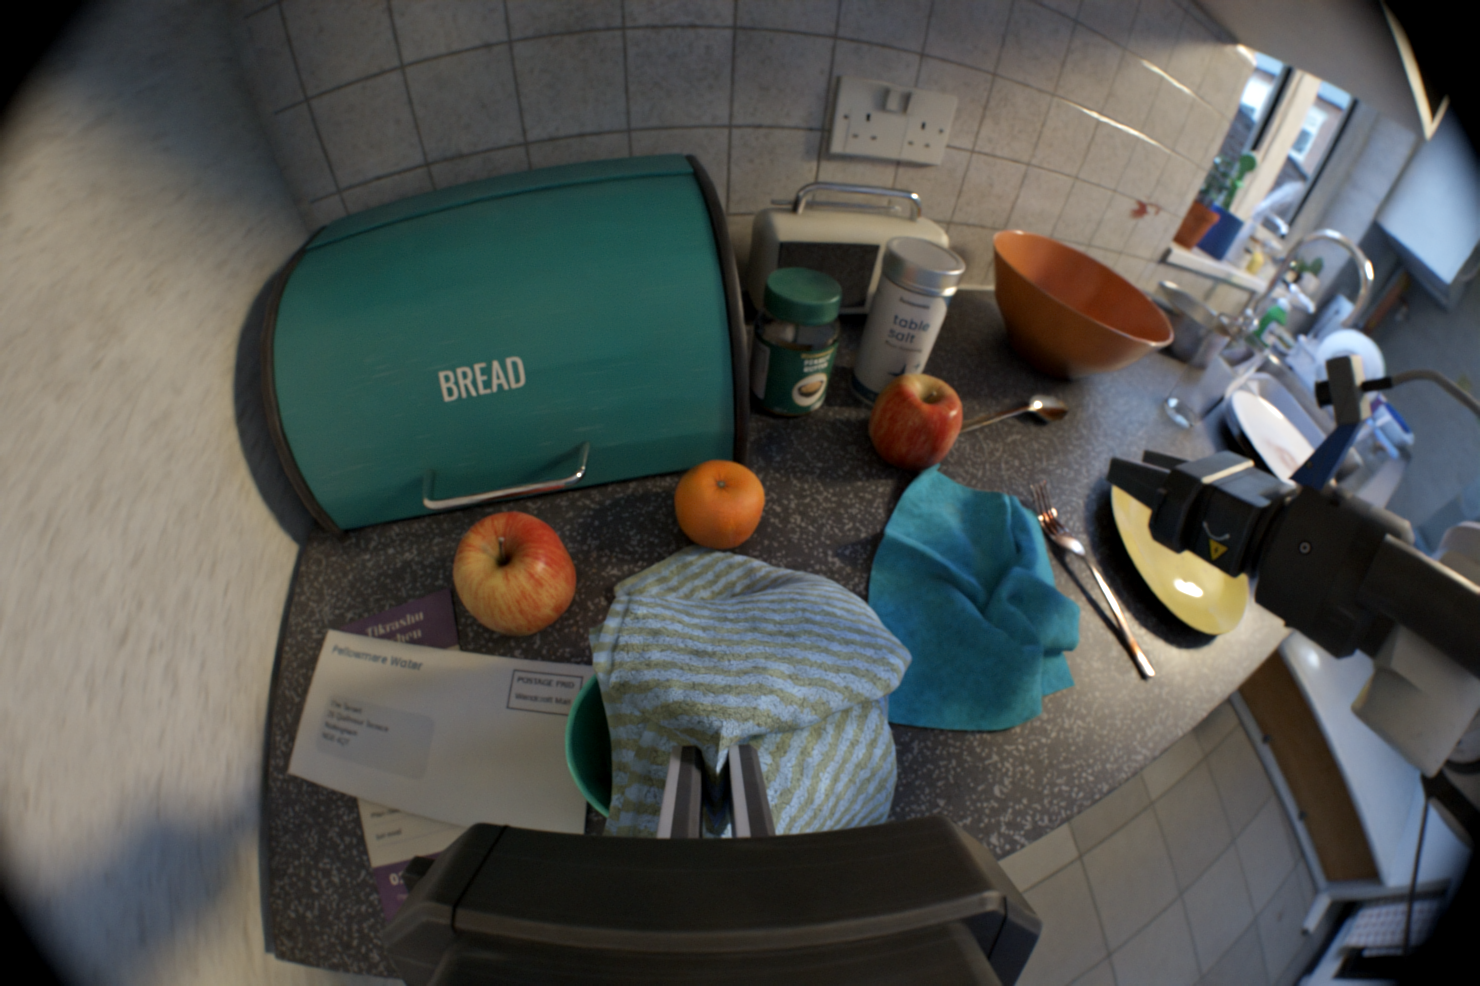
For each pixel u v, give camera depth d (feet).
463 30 0.783
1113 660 0.929
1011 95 1.187
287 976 0.460
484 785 0.738
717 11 0.911
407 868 0.212
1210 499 0.642
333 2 0.563
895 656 0.621
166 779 0.431
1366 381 0.341
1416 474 2.627
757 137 1.275
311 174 0.929
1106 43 0.957
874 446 1.257
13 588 0.212
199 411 0.696
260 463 0.918
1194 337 1.733
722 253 0.951
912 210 1.374
